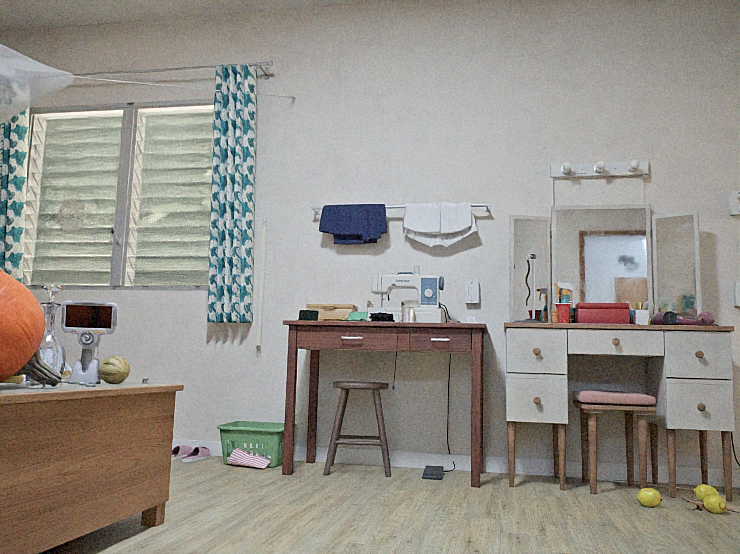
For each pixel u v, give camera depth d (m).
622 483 3.287
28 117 4.259
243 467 3.434
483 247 3.684
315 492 2.834
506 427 3.530
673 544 2.160
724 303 3.405
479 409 3.100
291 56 4.072
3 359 1.631
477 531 2.249
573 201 3.622
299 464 3.584
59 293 4.162
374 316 3.282
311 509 2.509
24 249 4.269
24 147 4.216
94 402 1.850
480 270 3.670
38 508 1.630
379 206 3.727
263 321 3.875
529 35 3.797
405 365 3.679
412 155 3.836
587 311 3.263
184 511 2.420
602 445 3.426
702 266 3.450
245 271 3.803
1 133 4.170
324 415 3.730
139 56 4.282
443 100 3.845
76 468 1.774
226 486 2.912
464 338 3.162
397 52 3.940
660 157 3.565
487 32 3.848
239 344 3.885
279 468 3.434
